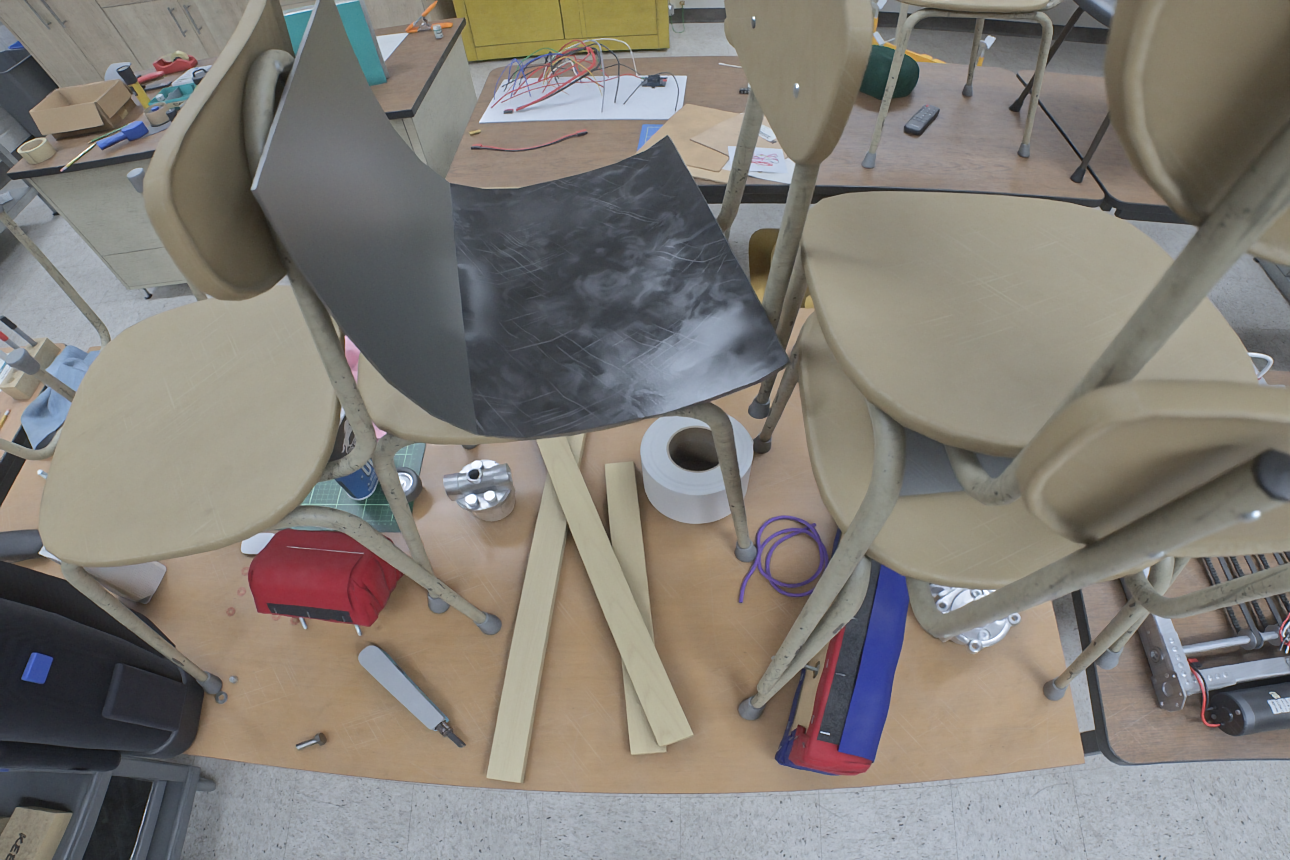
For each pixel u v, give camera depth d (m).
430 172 0.745
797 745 0.740
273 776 1.463
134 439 0.635
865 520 0.487
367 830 1.392
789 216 0.532
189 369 0.687
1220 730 0.772
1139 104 0.175
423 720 0.838
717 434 0.693
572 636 0.923
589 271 0.706
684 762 0.819
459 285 0.671
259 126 0.364
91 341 2.382
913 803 1.376
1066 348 0.481
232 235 0.368
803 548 0.979
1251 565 0.862
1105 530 0.288
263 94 0.364
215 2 2.870
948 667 0.865
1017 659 0.861
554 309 0.681
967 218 0.592
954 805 1.363
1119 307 0.511
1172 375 0.456
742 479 0.941
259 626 0.943
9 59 3.186
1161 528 0.229
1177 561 0.546
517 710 0.849
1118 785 1.343
